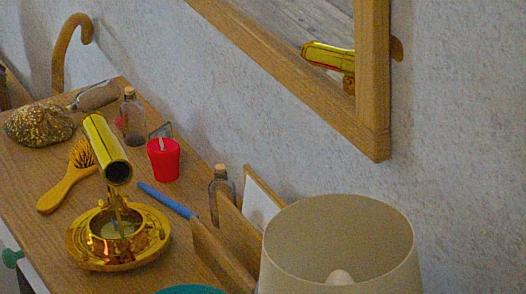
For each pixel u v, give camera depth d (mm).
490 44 1223
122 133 2121
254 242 1718
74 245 1810
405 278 1275
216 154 1991
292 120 1692
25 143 2096
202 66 1926
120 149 1689
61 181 1993
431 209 1429
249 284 1660
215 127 1958
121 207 1797
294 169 1737
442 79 1322
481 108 1273
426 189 1425
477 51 1247
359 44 1408
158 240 1808
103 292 1774
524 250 1283
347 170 1590
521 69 1191
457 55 1282
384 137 1451
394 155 1467
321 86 1538
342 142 1578
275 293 1286
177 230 1885
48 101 2223
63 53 2276
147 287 1778
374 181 1533
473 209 1347
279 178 1794
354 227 1400
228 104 1880
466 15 1245
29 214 1941
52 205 1939
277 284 1278
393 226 1365
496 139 1266
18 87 2926
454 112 1321
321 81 1548
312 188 1703
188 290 1711
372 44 1382
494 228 1321
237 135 1886
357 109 1461
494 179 1292
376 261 1422
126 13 2169
